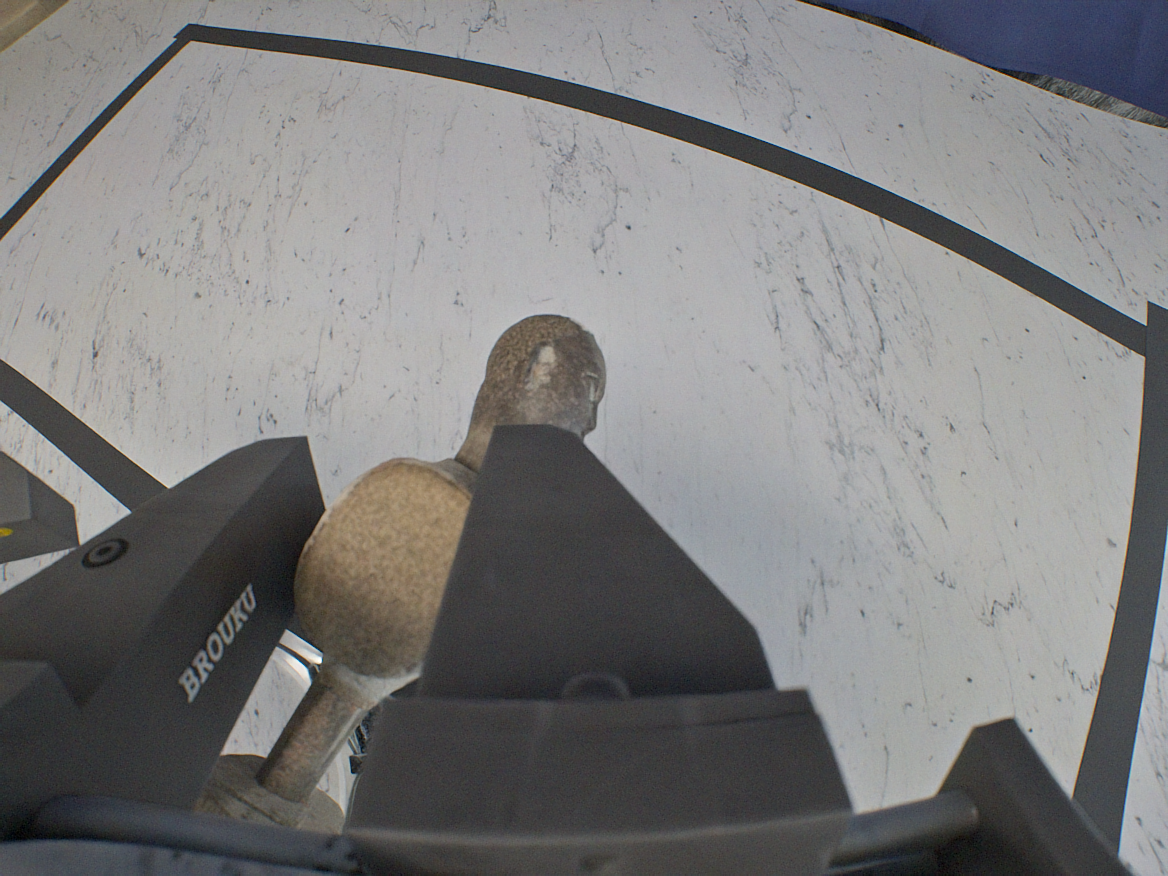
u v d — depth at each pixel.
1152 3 0.311
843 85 0.367
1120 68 0.341
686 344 0.305
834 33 0.390
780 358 0.299
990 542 0.258
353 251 0.343
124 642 0.058
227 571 0.082
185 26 0.481
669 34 0.395
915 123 0.352
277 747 0.106
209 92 0.429
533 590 0.068
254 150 0.390
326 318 0.328
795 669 0.249
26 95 0.470
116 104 0.445
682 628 0.062
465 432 0.298
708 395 0.295
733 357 0.301
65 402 0.330
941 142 0.345
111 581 0.069
